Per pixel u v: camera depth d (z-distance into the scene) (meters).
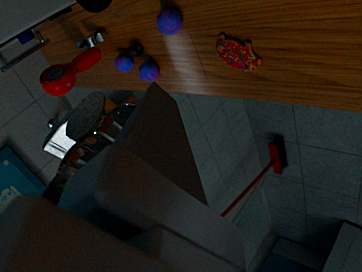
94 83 0.695
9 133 0.795
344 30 0.236
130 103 0.087
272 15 0.276
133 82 0.565
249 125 1.797
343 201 1.685
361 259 1.547
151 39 0.434
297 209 2.106
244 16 0.299
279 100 0.353
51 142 0.113
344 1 0.218
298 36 0.273
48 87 0.498
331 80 0.282
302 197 1.958
